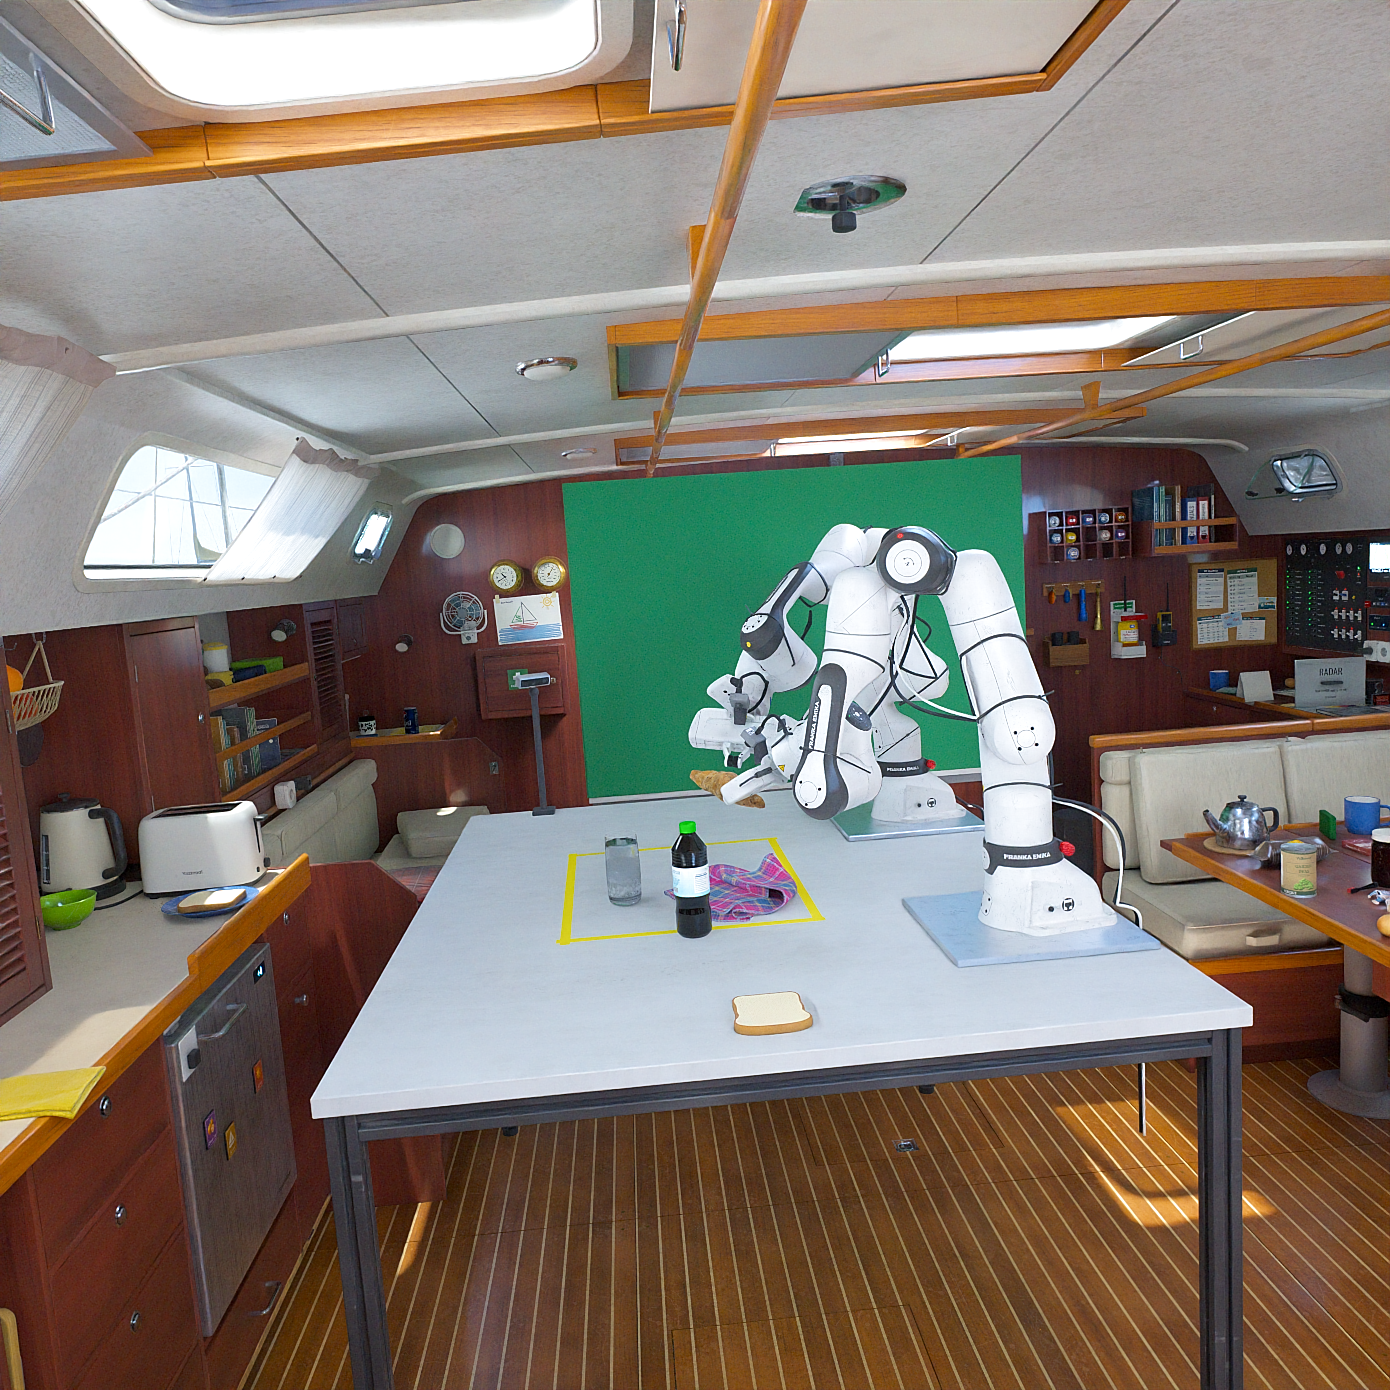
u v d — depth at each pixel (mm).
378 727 5051
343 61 935
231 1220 2026
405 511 4749
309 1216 2507
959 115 1152
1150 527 4939
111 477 2082
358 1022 1644
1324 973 3152
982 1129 2949
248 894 2385
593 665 3602
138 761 2619
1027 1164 2769
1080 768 5298
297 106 945
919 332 2627
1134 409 3812
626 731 3635
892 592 1825
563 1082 1431
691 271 1469
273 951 2399
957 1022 1505
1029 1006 1541
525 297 1704
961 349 2638
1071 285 1998
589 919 2055
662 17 813
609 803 3676
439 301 1664
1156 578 5212
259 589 3289
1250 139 1303
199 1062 1899
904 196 1406
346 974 2696
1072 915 1812
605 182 1240
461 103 979
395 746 4570
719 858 2416
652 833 2681
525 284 1629
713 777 2092
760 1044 1478
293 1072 2471
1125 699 5273
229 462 2597
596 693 3613
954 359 2675
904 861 2297
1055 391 3390
